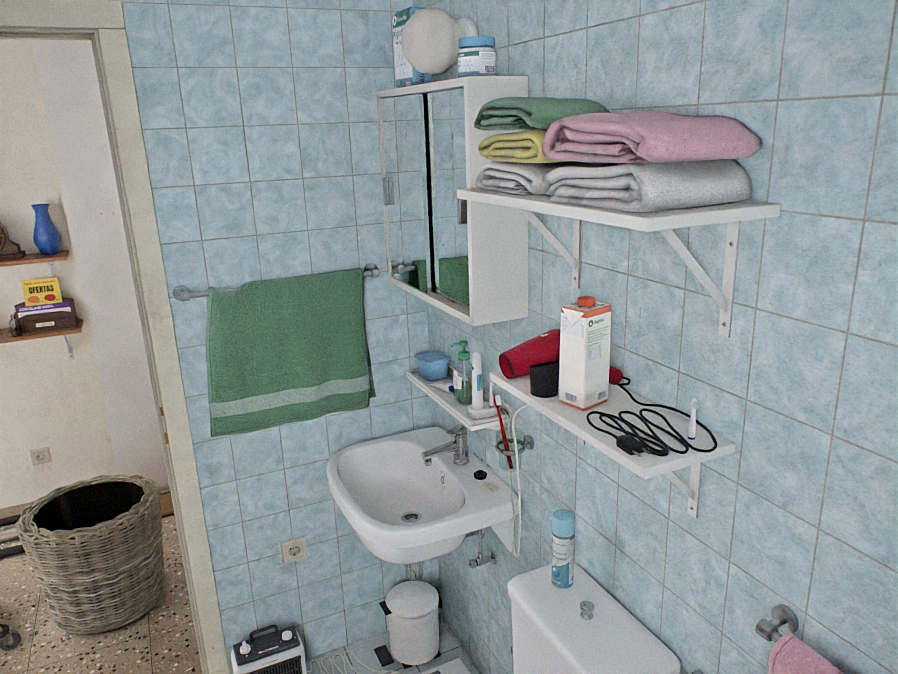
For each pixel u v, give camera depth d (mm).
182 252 1898
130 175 1784
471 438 2098
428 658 2370
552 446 1664
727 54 1019
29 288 3121
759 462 1086
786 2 919
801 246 957
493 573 2108
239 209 1932
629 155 931
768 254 1009
